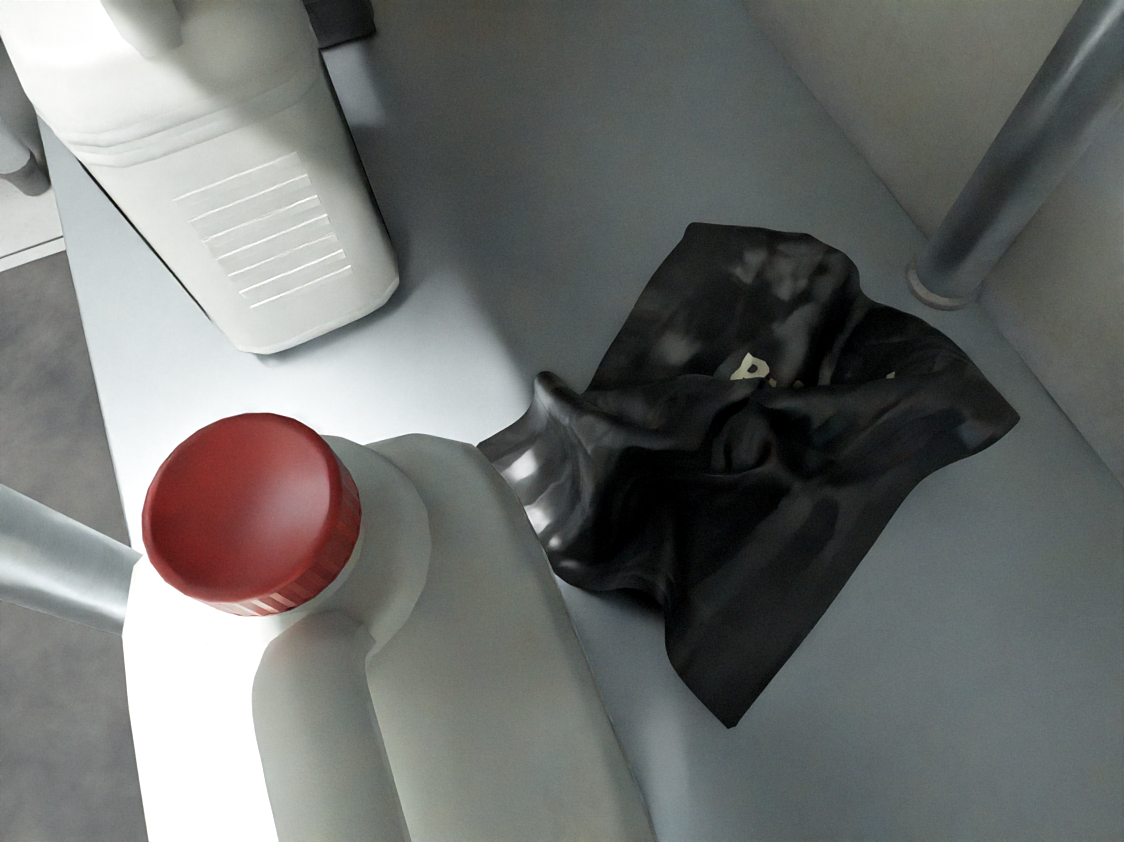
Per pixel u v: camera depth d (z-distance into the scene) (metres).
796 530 0.465
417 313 0.537
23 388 0.762
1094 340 0.517
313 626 0.184
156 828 0.199
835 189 0.573
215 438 0.188
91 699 0.642
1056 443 0.488
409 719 0.206
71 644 0.660
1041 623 0.443
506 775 0.200
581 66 0.630
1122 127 0.443
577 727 0.207
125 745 0.627
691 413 0.419
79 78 0.319
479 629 0.215
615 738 0.227
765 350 0.504
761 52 0.632
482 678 0.210
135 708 0.211
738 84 0.618
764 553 0.458
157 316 0.540
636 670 0.437
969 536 0.464
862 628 0.444
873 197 0.569
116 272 0.556
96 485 0.719
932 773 0.413
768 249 0.511
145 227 0.395
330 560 0.183
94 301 0.546
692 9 0.654
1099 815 0.403
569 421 0.436
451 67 0.632
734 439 0.456
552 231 0.563
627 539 0.458
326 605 0.202
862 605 0.449
